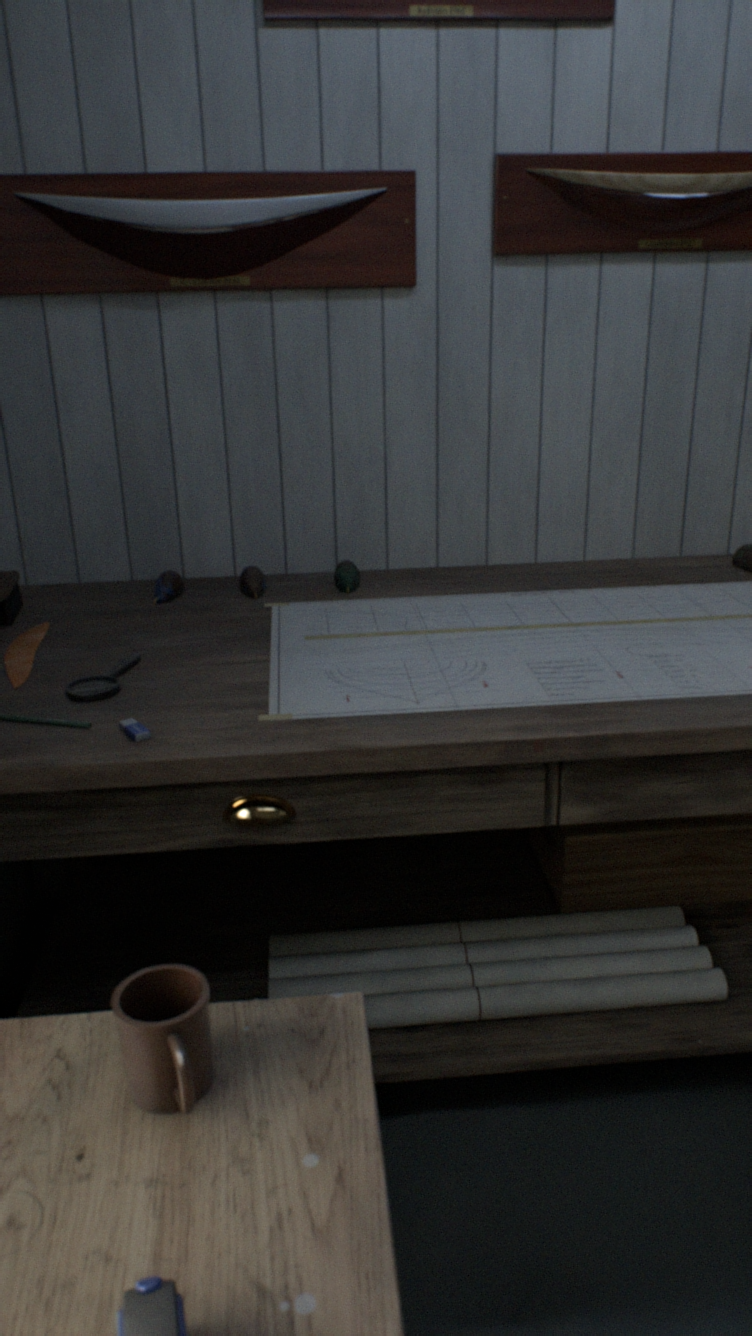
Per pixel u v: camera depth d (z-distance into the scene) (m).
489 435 2.146
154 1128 0.799
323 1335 0.635
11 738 1.387
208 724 1.419
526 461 2.174
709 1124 1.850
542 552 2.252
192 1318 0.648
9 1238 0.707
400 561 2.228
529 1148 1.806
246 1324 0.643
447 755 1.350
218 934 2.073
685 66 1.927
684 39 1.911
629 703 1.460
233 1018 0.920
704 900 2.142
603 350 2.105
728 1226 1.646
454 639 1.752
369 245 1.974
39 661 1.690
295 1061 0.866
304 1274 0.676
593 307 2.072
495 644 1.721
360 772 1.347
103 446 2.079
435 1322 1.502
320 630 1.816
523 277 2.038
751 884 2.138
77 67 1.834
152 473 2.108
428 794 1.414
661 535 2.264
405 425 2.122
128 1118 0.809
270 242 1.928
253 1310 0.652
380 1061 1.716
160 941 2.054
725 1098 1.909
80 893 2.230
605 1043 1.746
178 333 2.014
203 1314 0.650
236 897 2.202
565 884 2.093
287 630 1.820
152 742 1.365
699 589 2.018
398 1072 1.692
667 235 2.020
